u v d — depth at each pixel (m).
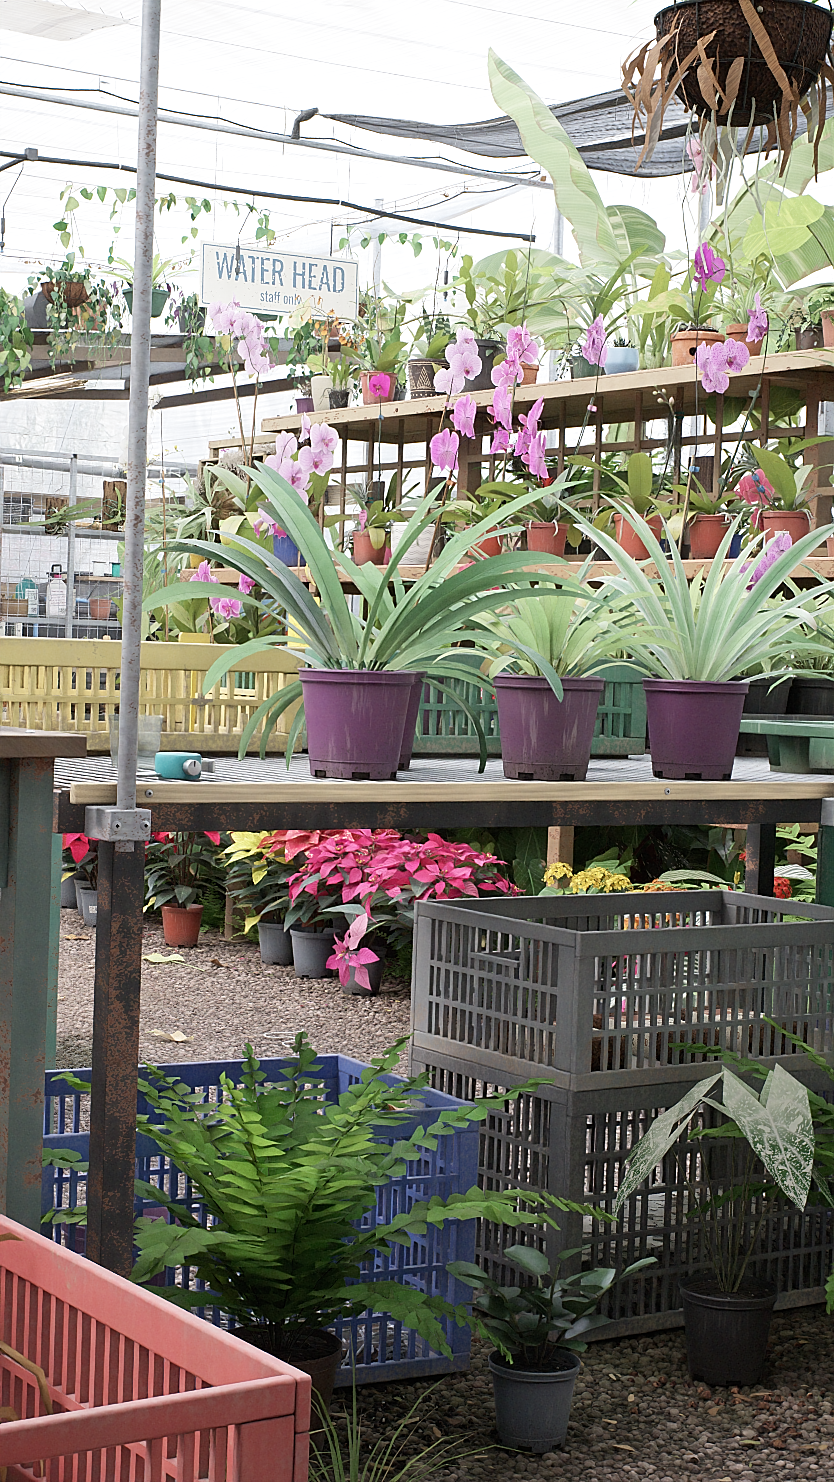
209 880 7.619
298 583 2.612
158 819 2.287
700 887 5.190
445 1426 2.804
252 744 2.928
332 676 2.490
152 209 2.194
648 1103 3.184
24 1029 1.947
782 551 5.372
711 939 3.230
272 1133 2.714
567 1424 2.747
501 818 2.517
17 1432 1.271
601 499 7.080
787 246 6.534
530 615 2.710
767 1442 2.803
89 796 2.210
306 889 6.211
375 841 6.249
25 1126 1.952
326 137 11.028
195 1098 2.824
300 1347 2.672
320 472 7.259
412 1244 3.129
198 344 12.343
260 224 11.655
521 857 6.419
